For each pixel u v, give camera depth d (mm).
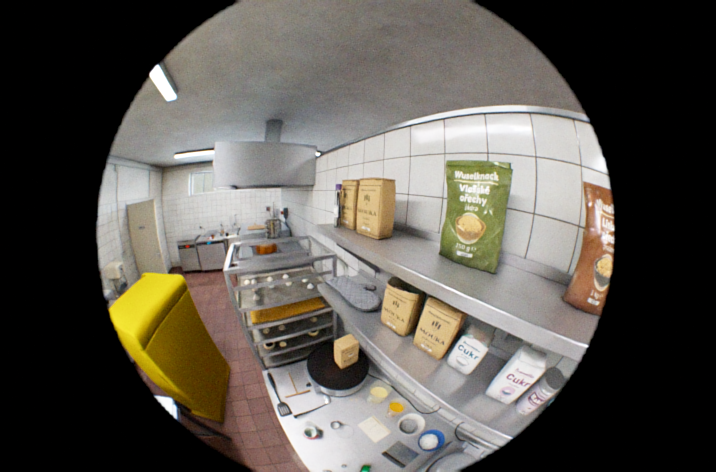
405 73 837
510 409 115
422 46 515
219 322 1872
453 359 333
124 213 913
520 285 227
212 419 427
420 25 345
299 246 1826
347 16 341
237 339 1689
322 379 659
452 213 359
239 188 2458
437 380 300
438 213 525
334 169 1091
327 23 387
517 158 278
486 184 275
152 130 693
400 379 703
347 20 372
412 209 615
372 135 733
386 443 348
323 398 632
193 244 2903
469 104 1014
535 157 231
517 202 302
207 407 453
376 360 883
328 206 1209
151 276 697
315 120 1856
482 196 284
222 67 512
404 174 626
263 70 722
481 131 347
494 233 273
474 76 626
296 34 442
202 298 2262
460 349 320
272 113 1504
